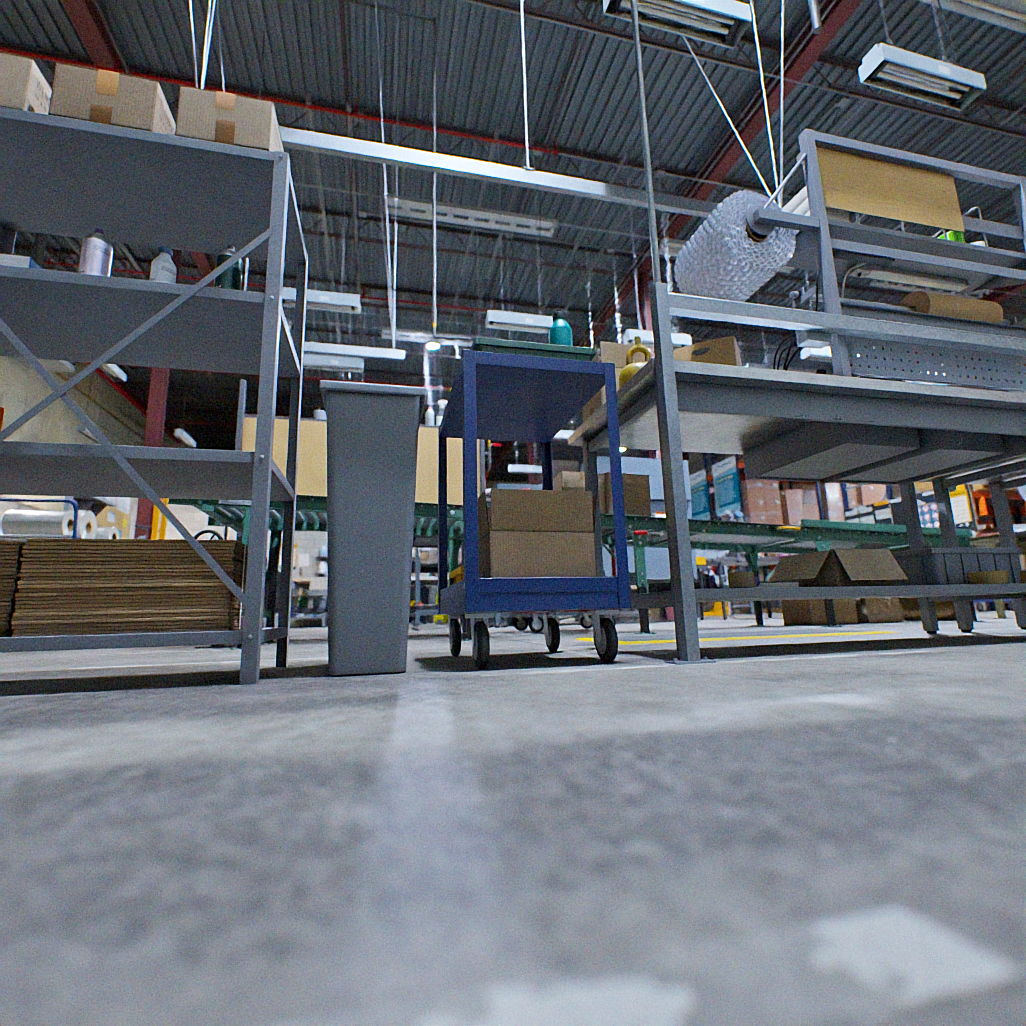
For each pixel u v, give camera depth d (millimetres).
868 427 2075
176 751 599
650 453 8923
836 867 293
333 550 1374
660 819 367
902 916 244
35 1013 198
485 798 418
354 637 1353
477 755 547
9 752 615
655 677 1149
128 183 1543
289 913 262
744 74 6391
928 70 3217
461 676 1266
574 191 3073
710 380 1727
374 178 7761
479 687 1064
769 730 625
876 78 3300
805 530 3795
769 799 400
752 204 1965
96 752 604
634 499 3668
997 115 6977
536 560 1495
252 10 5586
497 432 2094
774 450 2321
